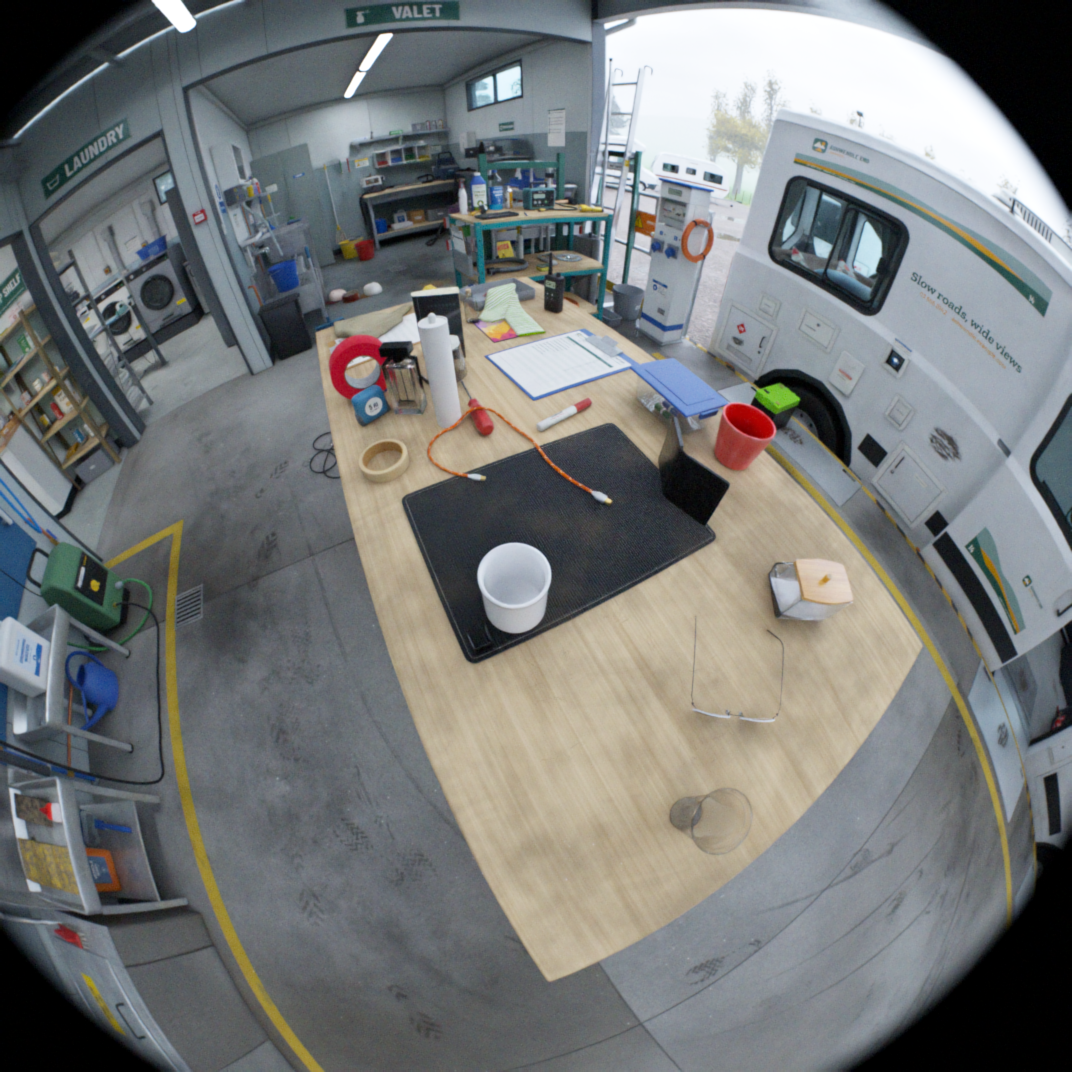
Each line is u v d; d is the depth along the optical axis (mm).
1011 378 577
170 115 741
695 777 360
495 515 594
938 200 511
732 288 2050
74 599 990
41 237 690
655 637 471
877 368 1352
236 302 2049
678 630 474
